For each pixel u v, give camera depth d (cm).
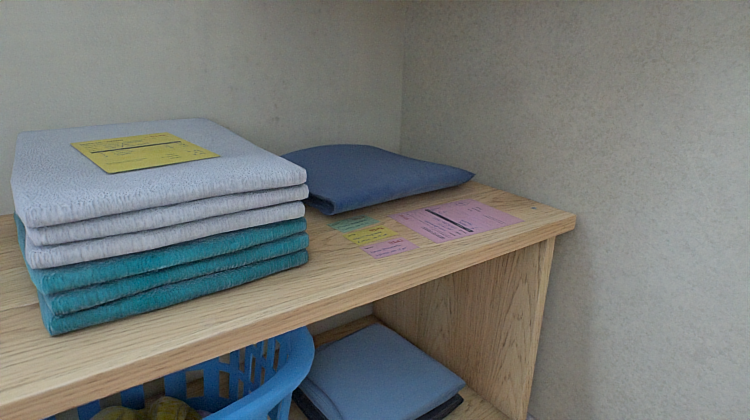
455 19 82.3
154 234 41.2
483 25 78.0
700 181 57.3
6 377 34.6
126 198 39.3
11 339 38.8
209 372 77.4
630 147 63.1
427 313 92.7
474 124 83.3
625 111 62.7
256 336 42.4
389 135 98.0
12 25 59.1
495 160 81.2
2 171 62.7
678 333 62.6
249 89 78.6
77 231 38.1
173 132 61.2
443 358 91.4
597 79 64.8
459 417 80.1
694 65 55.5
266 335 43.0
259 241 47.2
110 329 40.4
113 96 67.6
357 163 75.4
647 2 58.2
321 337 99.9
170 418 65.3
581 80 66.6
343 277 49.6
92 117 66.9
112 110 68.0
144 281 41.9
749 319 55.9
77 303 38.8
